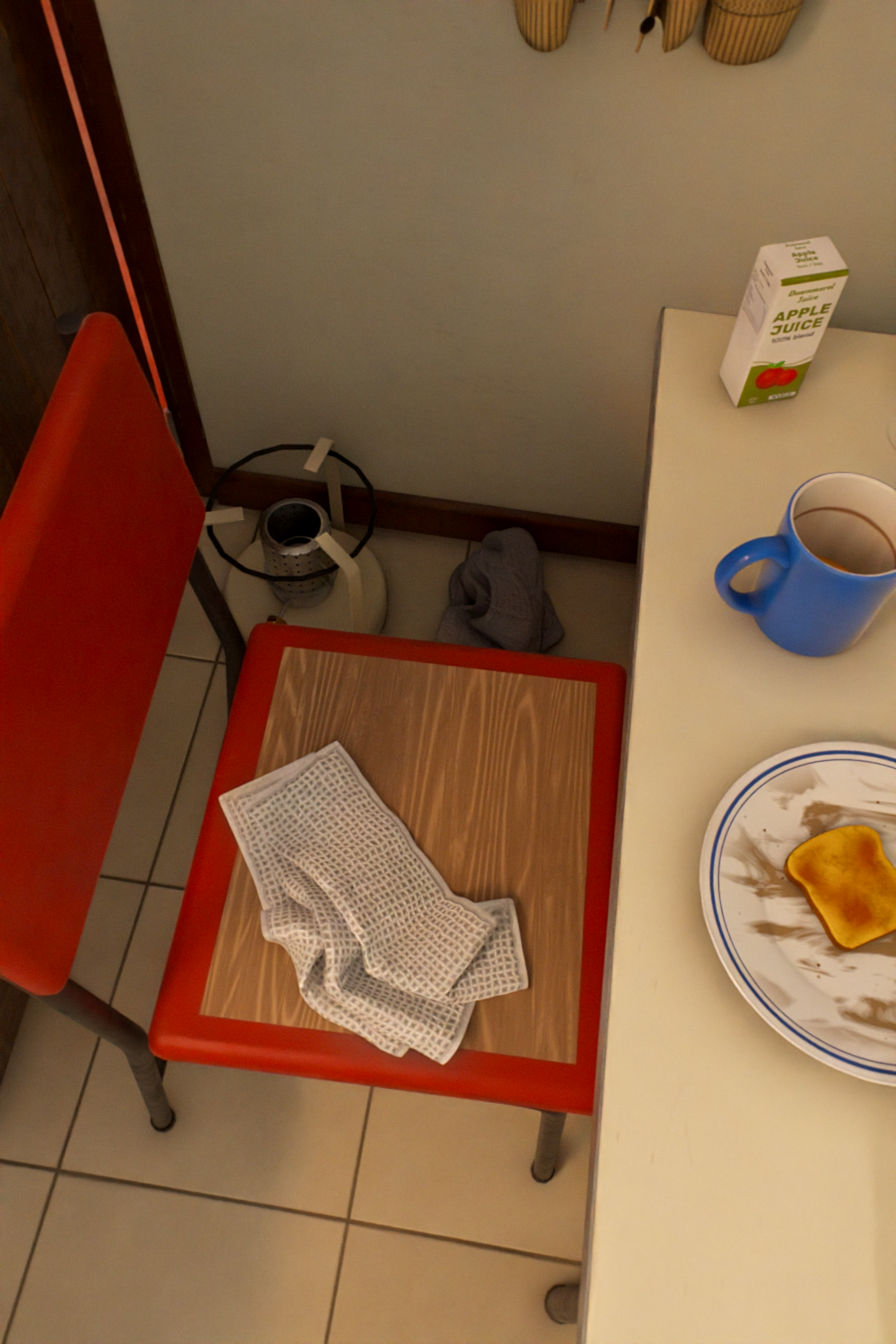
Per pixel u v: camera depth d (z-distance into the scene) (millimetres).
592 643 1590
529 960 880
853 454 799
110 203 1254
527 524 1621
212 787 955
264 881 904
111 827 749
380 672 1011
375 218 1218
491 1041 847
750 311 766
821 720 687
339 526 1628
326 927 834
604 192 1146
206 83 1113
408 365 1401
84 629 695
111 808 748
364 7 1022
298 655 1018
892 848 638
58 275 1160
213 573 1635
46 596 647
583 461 1505
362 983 846
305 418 1518
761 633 719
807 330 763
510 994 866
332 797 930
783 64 1008
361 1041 846
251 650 1023
